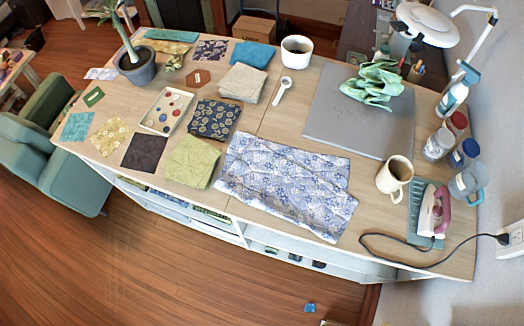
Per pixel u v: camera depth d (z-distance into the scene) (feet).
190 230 4.829
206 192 2.201
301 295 4.226
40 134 3.234
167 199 3.315
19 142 2.942
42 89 4.171
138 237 4.758
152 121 2.539
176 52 3.036
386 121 2.459
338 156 2.331
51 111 4.437
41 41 8.057
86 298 4.133
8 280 4.128
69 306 4.022
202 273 4.445
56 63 7.563
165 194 3.193
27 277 4.219
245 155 2.351
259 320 4.039
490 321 1.315
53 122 4.574
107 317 3.987
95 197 4.243
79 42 8.034
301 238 2.006
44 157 3.372
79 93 4.794
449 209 1.696
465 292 1.790
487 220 1.845
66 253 4.549
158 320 4.020
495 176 1.888
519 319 1.031
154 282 4.352
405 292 2.918
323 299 4.173
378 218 2.046
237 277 4.408
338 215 2.066
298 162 2.311
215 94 2.711
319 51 7.104
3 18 7.932
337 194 2.153
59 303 4.029
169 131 2.439
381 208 2.086
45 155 3.506
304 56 2.665
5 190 5.237
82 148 2.449
